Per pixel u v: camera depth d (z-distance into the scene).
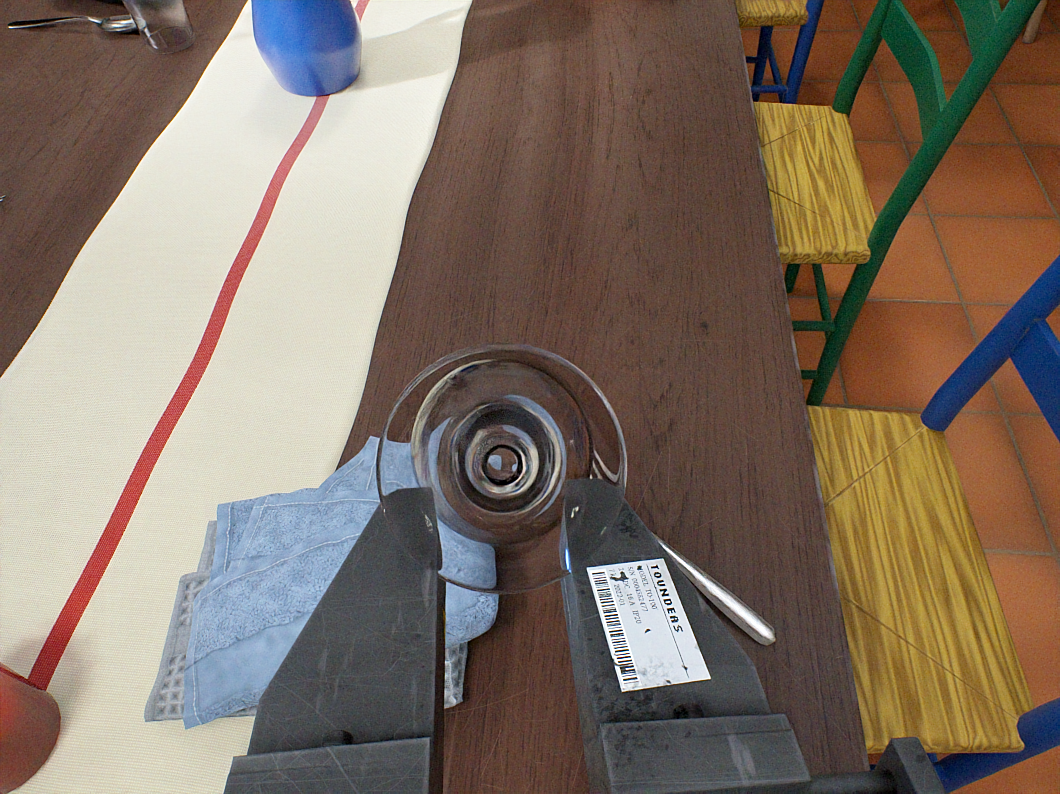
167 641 0.469
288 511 0.493
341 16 0.801
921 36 1.091
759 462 0.541
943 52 2.276
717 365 0.597
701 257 0.673
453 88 0.855
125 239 0.710
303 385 0.596
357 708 0.143
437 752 0.145
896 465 0.882
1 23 0.983
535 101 0.834
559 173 0.754
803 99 2.145
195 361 0.615
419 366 0.606
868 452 0.894
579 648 0.161
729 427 0.560
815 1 1.529
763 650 0.459
